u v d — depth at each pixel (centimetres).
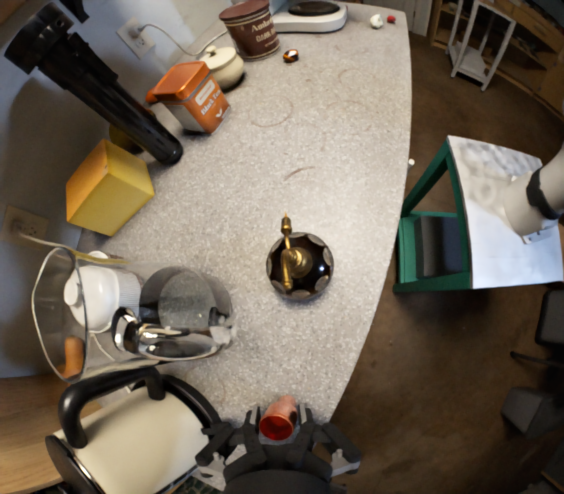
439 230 84.2
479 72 98.3
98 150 28.5
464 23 94.6
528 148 93.7
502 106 103.8
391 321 104.5
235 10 28.3
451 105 115.8
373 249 27.4
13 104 15.2
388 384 97.8
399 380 96.8
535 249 33.1
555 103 68.5
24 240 27.0
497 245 37.0
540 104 89.3
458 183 43.5
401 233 98.6
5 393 16.1
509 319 84.5
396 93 30.6
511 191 35.1
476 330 90.5
